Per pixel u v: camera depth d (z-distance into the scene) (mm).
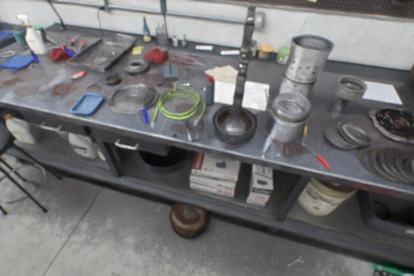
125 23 1974
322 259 1535
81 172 1771
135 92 1376
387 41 1528
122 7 1858
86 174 1762
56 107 1286
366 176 981
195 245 1589
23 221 1694
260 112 1276
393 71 1617
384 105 1334
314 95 1396
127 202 1811
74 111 1230
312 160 1039
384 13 1411
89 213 1743
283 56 1632
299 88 1244
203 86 1451
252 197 1539
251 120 1153
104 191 1878
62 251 1552
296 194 1243
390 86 1475
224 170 1546
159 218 1722
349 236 1454
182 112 1268
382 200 1627
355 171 999
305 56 1111
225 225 1690
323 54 1089
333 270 1490
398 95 1406
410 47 1515
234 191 1669
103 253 1546
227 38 1817
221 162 1593
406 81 1526
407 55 1553
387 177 973
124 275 1456
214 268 1490
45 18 2172
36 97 1349
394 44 1528
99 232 1644
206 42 1890
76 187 1901
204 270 1481
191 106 1306
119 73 1550
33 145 1961
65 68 1588
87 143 1759
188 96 1352
